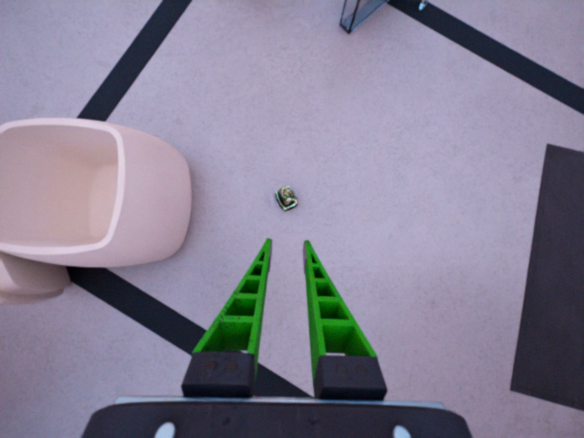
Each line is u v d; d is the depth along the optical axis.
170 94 0.328
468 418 0.296
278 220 0.315
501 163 0.329
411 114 0.334
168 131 0.323
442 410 0.084
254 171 0.321
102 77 0.329
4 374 0.289
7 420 0.285
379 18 0.347
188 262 0.307
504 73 0.343
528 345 0.306
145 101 0.327
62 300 0.299
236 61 0.335
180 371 0.294
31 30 0.333
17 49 0.330
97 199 0.300
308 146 0.326
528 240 0.320
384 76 0.338
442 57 0.343
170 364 0.294
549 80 0.343
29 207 0.227
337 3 0.348
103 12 0.338
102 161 0.292
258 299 0.126
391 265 0.312
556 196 0.326
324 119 0.330
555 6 0.355
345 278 0.309
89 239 0.281
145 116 0.325
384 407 0.082
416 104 0.335
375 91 0.336
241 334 0.117
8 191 0.211
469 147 0.331
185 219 0.277
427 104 0.336
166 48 0.335
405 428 0.077
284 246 0.312
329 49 0.340
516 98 0.339
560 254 0.318
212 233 0.311
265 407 0.079
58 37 0.333
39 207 0.236
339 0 0.348
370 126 0.331
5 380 0.289
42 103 0.323
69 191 0.267
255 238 0.312
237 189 0.318
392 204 0.320
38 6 0.336
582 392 0.301
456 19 0.349
